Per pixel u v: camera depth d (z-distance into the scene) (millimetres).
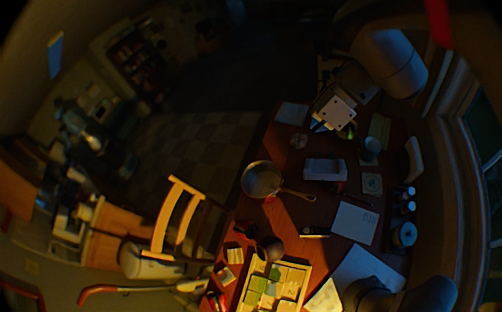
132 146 2735
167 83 3282
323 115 320
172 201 692
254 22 5254
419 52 312
